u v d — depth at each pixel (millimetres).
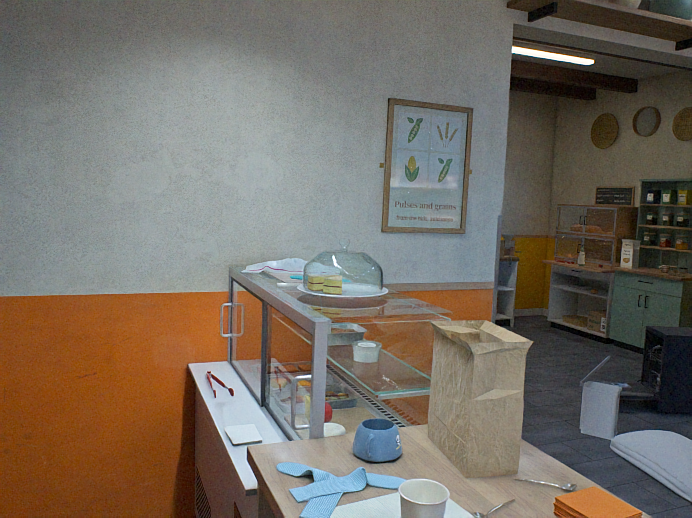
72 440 2485
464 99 3019
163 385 2605
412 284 3013
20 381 2386
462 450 1401
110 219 2450
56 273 2395
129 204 2472
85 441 2506
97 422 2516
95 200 2421
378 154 2873
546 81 7178
